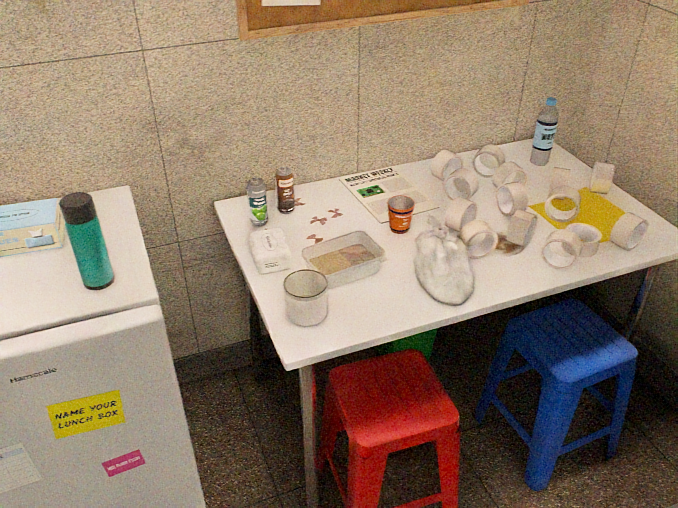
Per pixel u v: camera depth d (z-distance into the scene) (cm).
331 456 188.2
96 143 173.0
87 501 159.9
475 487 199.4
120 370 140.4
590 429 217.1
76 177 176.2
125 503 165.6
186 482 170.1
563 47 213.6
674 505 177.1
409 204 180.8
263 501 195.4
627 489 198.9
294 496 196.7
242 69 176.7
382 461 162.9
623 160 222.3
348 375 176.3
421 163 213.9
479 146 224.0
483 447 211.2
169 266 203.8
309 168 202.9
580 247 165.0
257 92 182.1
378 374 176.8
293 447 211.0
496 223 185.5
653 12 197.0
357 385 173.5
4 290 142.4
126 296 140.9
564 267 167.1
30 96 160.2
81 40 157.4
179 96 174.3
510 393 229.6
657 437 214.5
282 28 172.1
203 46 169.2
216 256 208.5
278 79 182.3
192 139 182.7
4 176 168.8
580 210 191.0
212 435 214.7
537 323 193.0
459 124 215.4
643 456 208.5
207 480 201.1
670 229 183.3
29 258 151.8
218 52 171.6
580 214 189.2
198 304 216.7
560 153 219.7
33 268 148.8
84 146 172.3
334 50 183.7
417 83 200.2
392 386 173.5
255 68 177.9
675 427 217.8
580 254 172.0
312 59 182.7
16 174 169.7
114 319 135.6
